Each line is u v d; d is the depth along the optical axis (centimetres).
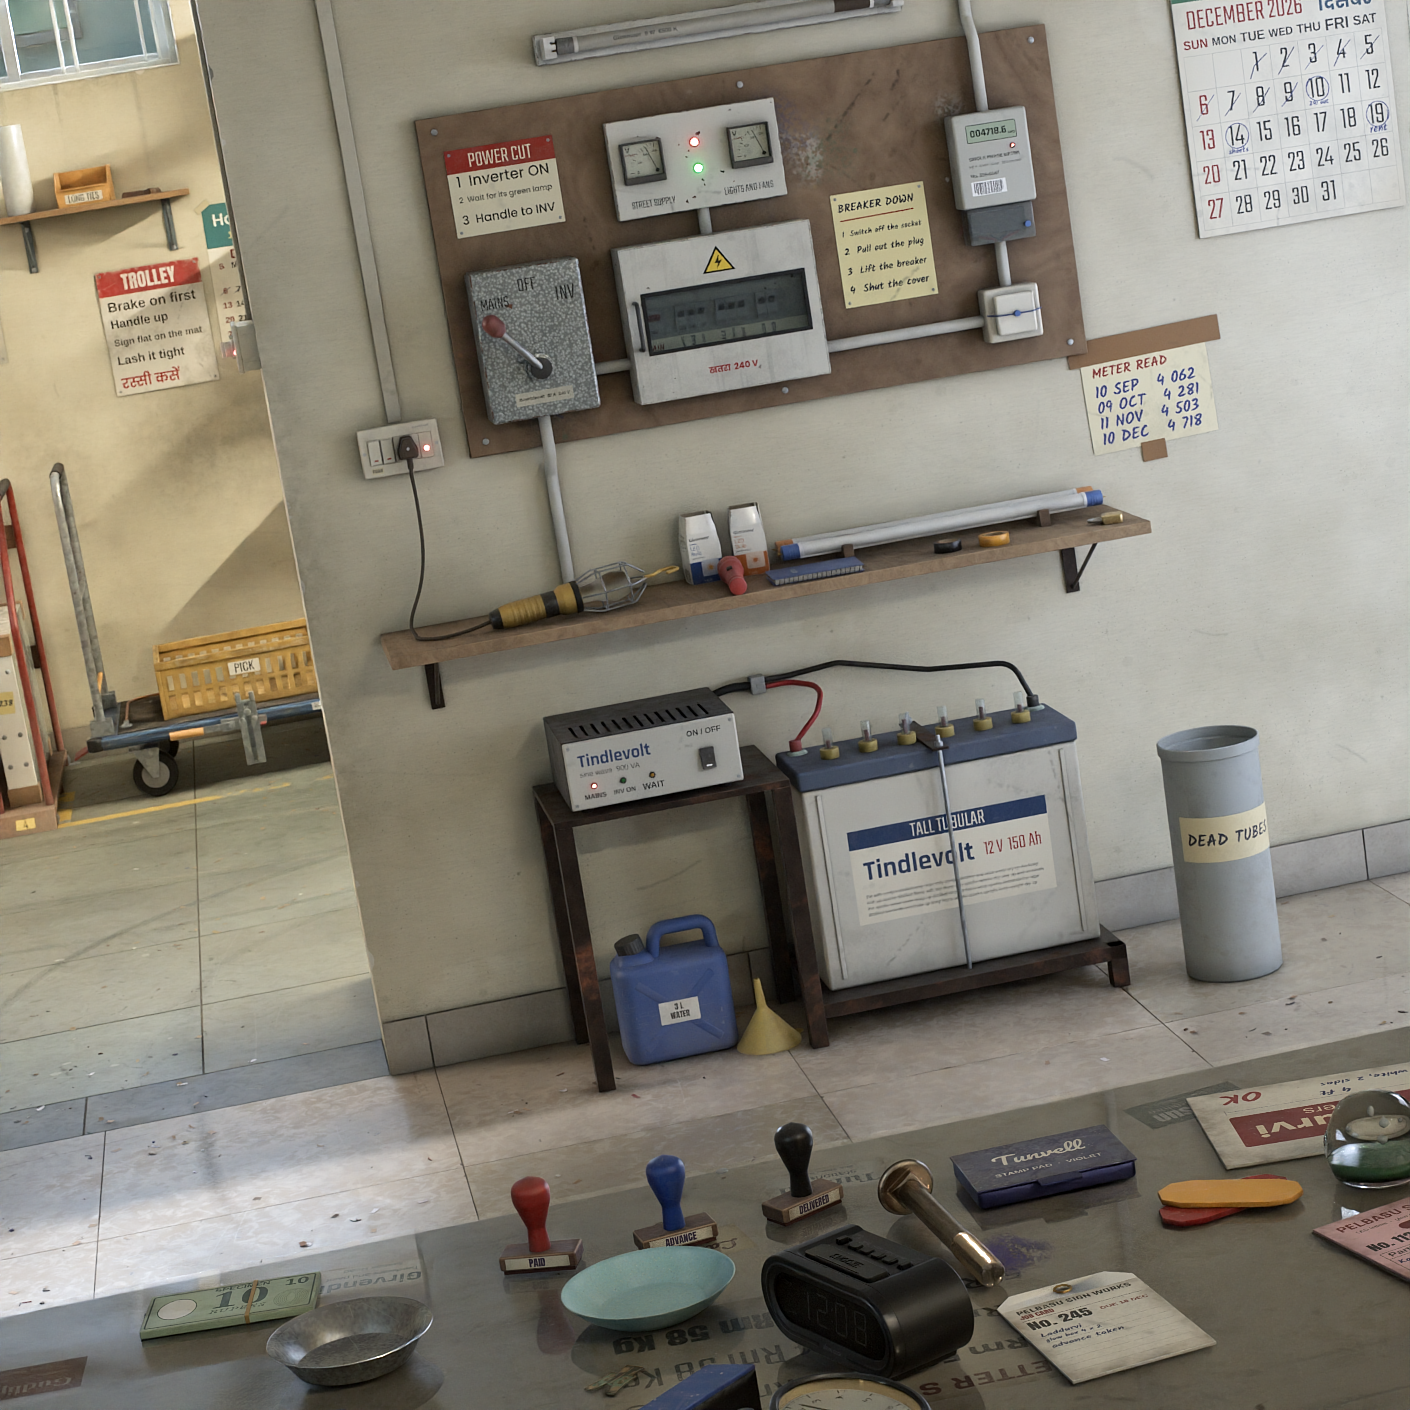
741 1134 483.4
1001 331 529.1
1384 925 538.5
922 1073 498.9
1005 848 525.9
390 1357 194.6
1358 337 549.5
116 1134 532.3
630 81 518.7
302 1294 210.3
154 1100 548.6
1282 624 556.7
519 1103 515.6
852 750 528.0
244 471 878.6
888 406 536.6
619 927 545.0
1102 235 537.9
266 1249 464.8
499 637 505.3
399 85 512.1
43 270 858.7
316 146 511.6
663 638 537.0
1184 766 514.0
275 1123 525.0
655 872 544.3
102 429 869.5
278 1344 198.9
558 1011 544.7
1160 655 553.6
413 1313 201.0
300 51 508.3
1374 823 566.8
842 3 515.1
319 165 512.2
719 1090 506.3
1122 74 533.3
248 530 881.8
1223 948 519.1
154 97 855.6
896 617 543.7
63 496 840.6
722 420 531.9
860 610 542.3
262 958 634.8
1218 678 556.4
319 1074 549.0
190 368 870.3
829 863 520.5
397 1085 535.7
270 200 511.8
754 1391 179.3
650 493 532.0
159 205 861.1
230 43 506.1
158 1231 480.0
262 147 510.0
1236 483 550.3
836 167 525.6
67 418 867.2
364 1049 560.0
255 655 819.5
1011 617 547.4
